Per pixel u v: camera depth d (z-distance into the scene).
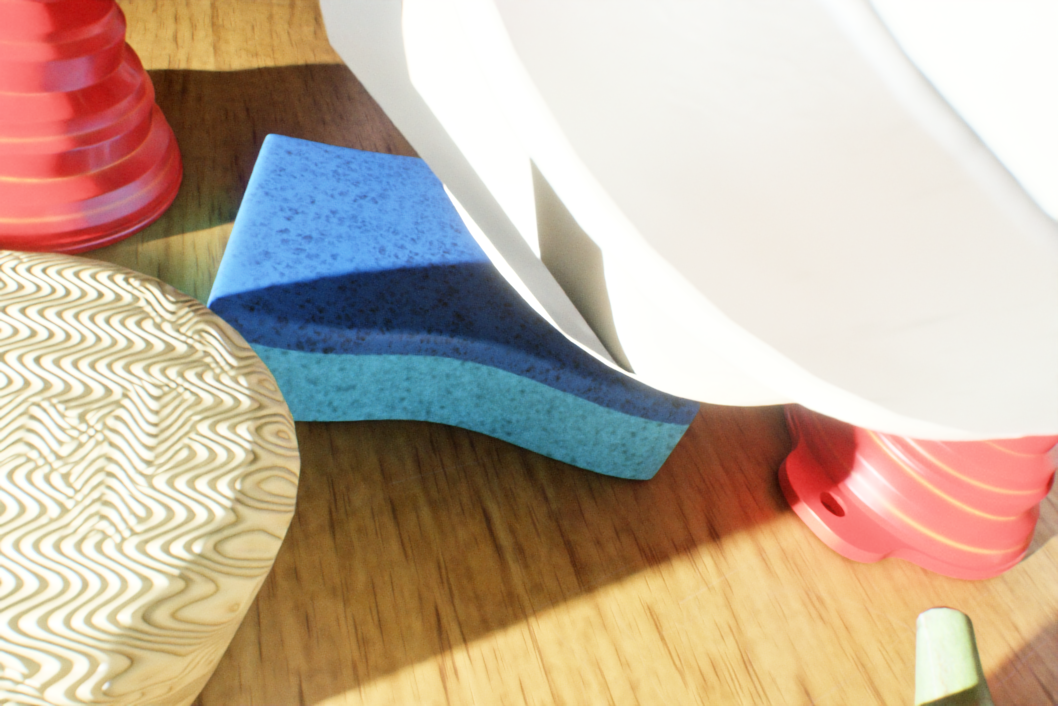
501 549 0.159
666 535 0.176
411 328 0.155
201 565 0.087
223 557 0.089
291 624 0.134
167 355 0.104
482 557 0.156
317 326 0.147
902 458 0.194
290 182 0.175
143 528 0.086
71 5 0.161
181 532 0.088
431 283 0.167
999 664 0.182
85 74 0.167
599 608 0.157
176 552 0.086
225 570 0.089
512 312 0.169
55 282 0.106
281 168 0.178
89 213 0.174
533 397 0.168
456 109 0.081
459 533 0.158
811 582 0.181
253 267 0.152
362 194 0.181
